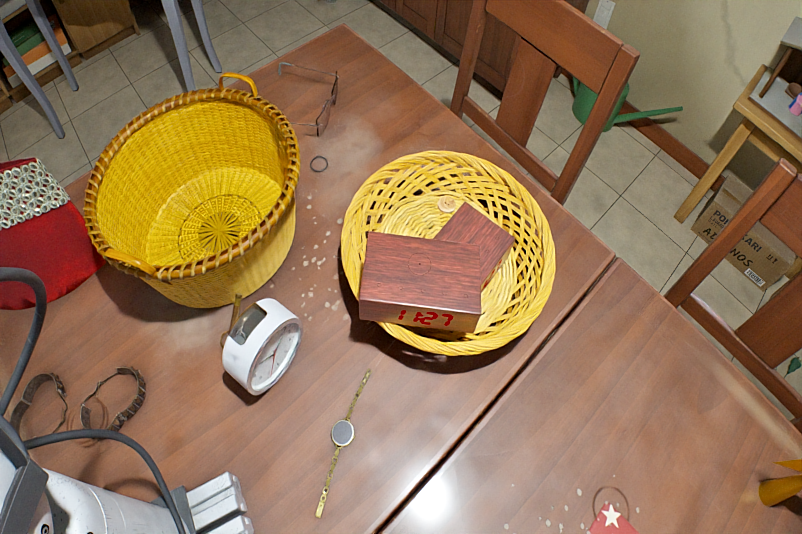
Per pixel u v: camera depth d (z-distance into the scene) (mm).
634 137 1931
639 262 1604
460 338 615
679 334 627
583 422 563
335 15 2306
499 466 534
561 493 520
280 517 498
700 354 612
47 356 576
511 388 583
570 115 1981
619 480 527
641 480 527
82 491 290
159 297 630
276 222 542
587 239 705
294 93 852
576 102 1944
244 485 513
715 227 1595
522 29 876
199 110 669
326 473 524
